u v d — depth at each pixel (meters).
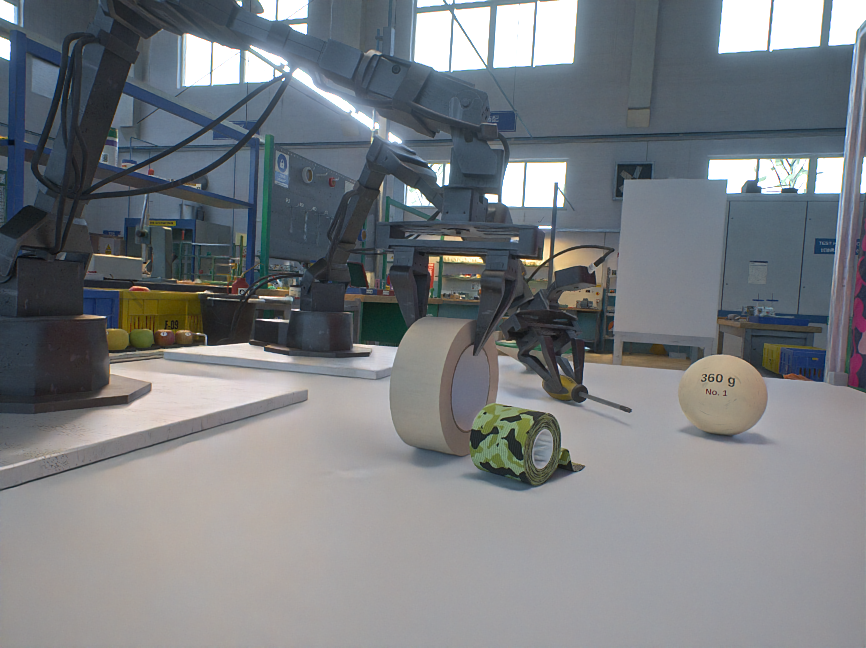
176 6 0.583
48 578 0.292
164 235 3.693
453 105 0.544
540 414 0.476
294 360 1.094
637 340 4.113
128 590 0.284
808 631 0.283
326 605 0.280
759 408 0.681
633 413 0.836
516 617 0.279
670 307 4.031
